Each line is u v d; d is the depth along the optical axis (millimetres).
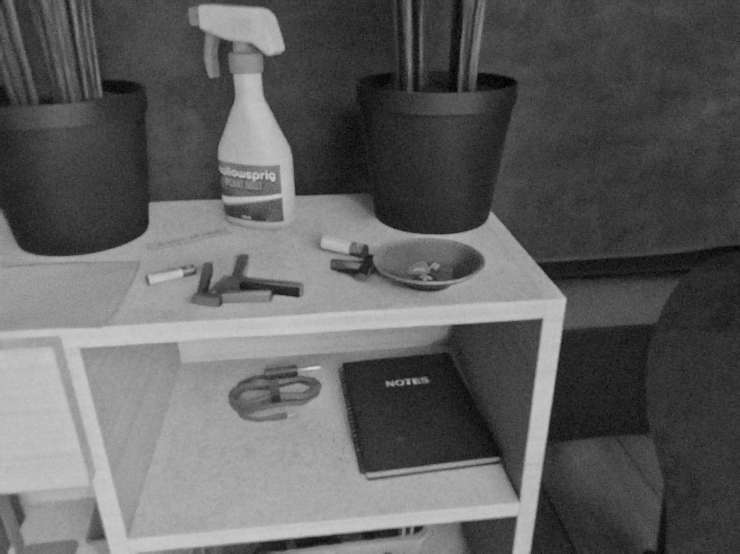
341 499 623
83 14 584
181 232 666
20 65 553
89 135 561
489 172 638
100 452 534
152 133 883
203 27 609
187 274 559
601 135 940
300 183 932
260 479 649
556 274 1215
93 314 500
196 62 844
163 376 750
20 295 532
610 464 1155
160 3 809
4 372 468
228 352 853
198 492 633
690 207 1021
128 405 606
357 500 622
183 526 594
